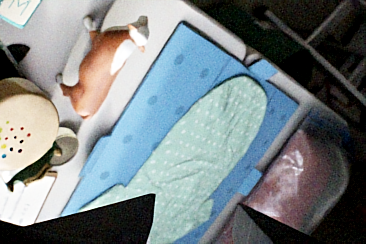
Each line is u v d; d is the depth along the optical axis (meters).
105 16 0.463
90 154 0.582
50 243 0.053
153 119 0.617
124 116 0.573
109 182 0.637
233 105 0.731
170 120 0.646
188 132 0.689
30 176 0.438
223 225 1.069
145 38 0.413
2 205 0.517
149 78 0.561
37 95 0.224
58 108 0.496
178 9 0.530
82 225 0.082
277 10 1.973
